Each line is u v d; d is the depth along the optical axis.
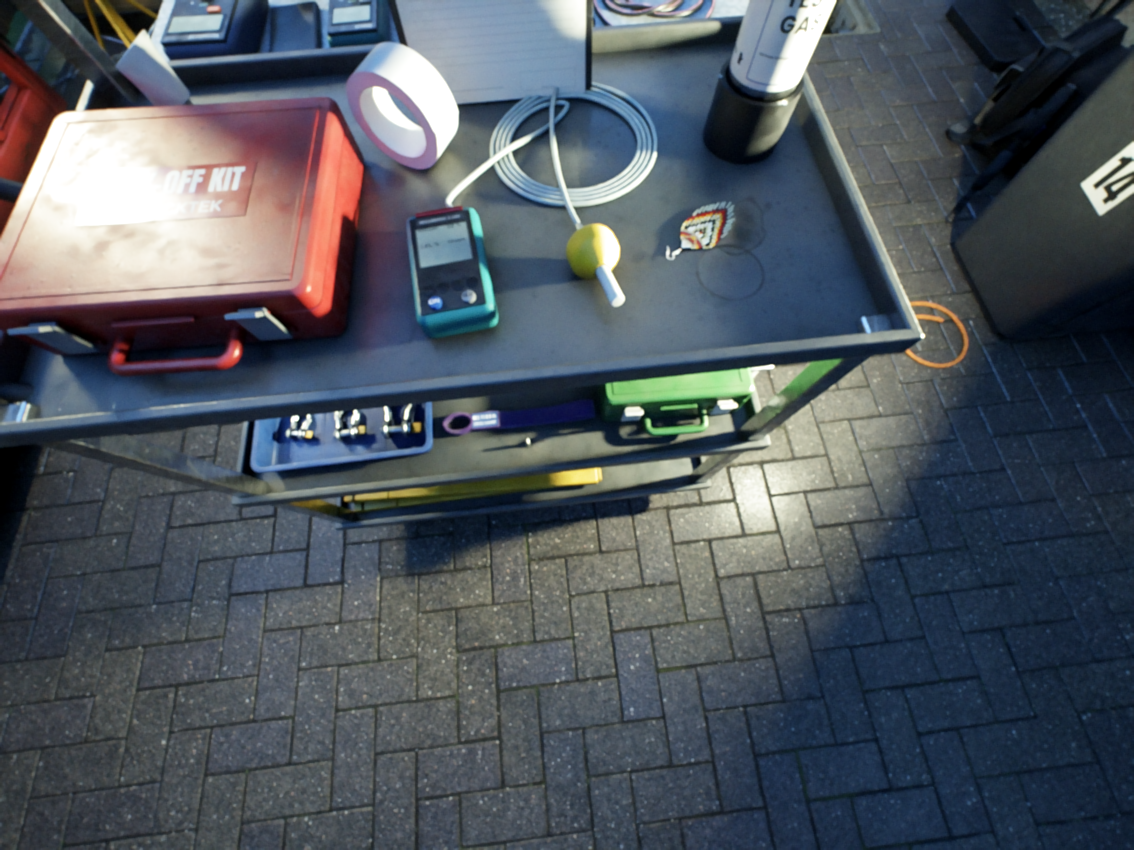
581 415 0.779
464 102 0.573
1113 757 1.046
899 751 1.052
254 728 1.079
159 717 1.088
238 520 1.254
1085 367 1.393
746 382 0.724
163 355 0.455
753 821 1.008
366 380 0.443
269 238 0.411
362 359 0.451
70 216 0.422
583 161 0.542
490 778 1.041
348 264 0.476
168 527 1.248
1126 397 1.357
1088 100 1.102
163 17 0.743
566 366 0.419
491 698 1.096
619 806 1.020
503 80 0.557
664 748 1.057
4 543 1.234
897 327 0.443
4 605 1.178
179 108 0.471
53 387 0.443
